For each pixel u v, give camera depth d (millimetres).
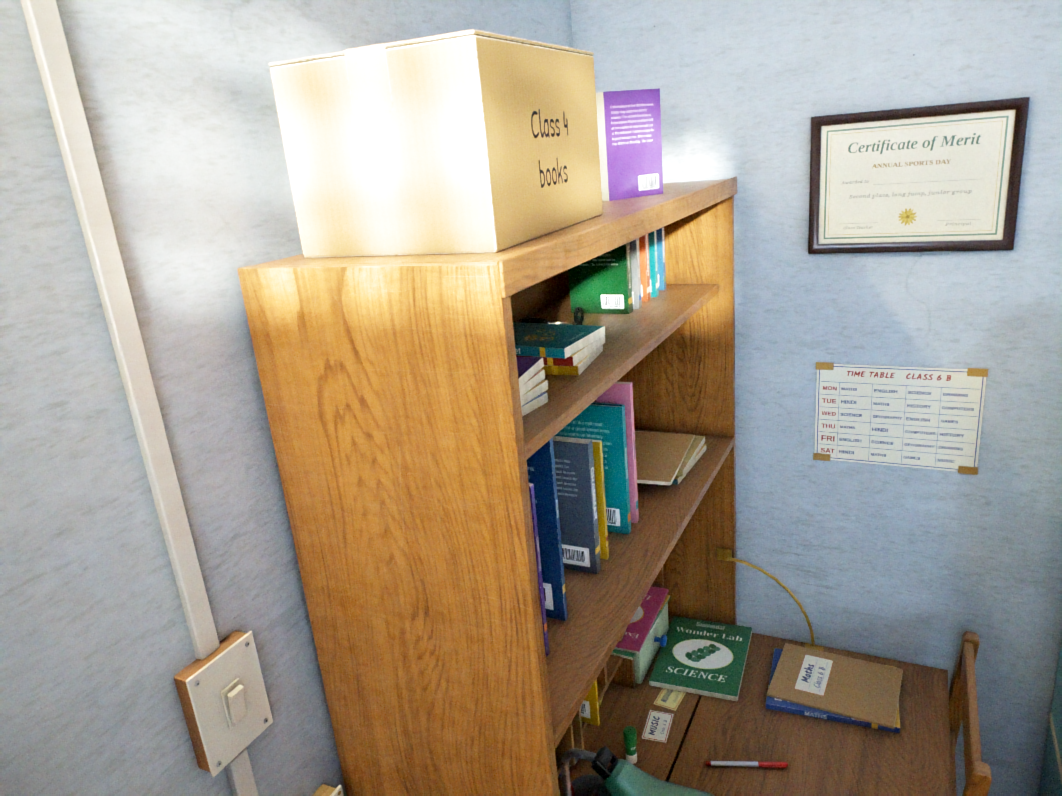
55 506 676
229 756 840
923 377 1489
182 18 759
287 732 955
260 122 856
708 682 1609
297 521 908
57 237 663
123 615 742
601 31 1546
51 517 674
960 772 1720
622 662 1620
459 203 753
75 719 705
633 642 1566
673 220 1130
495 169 743
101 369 706
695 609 1826
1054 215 1318
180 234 773
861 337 1517
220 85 805
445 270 707
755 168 1503
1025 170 1315
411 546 840
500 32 1314
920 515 1578
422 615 867
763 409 1650
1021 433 1448
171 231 763
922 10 1307
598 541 1172
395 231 792
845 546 1668
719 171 1534
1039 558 1505
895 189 1395
